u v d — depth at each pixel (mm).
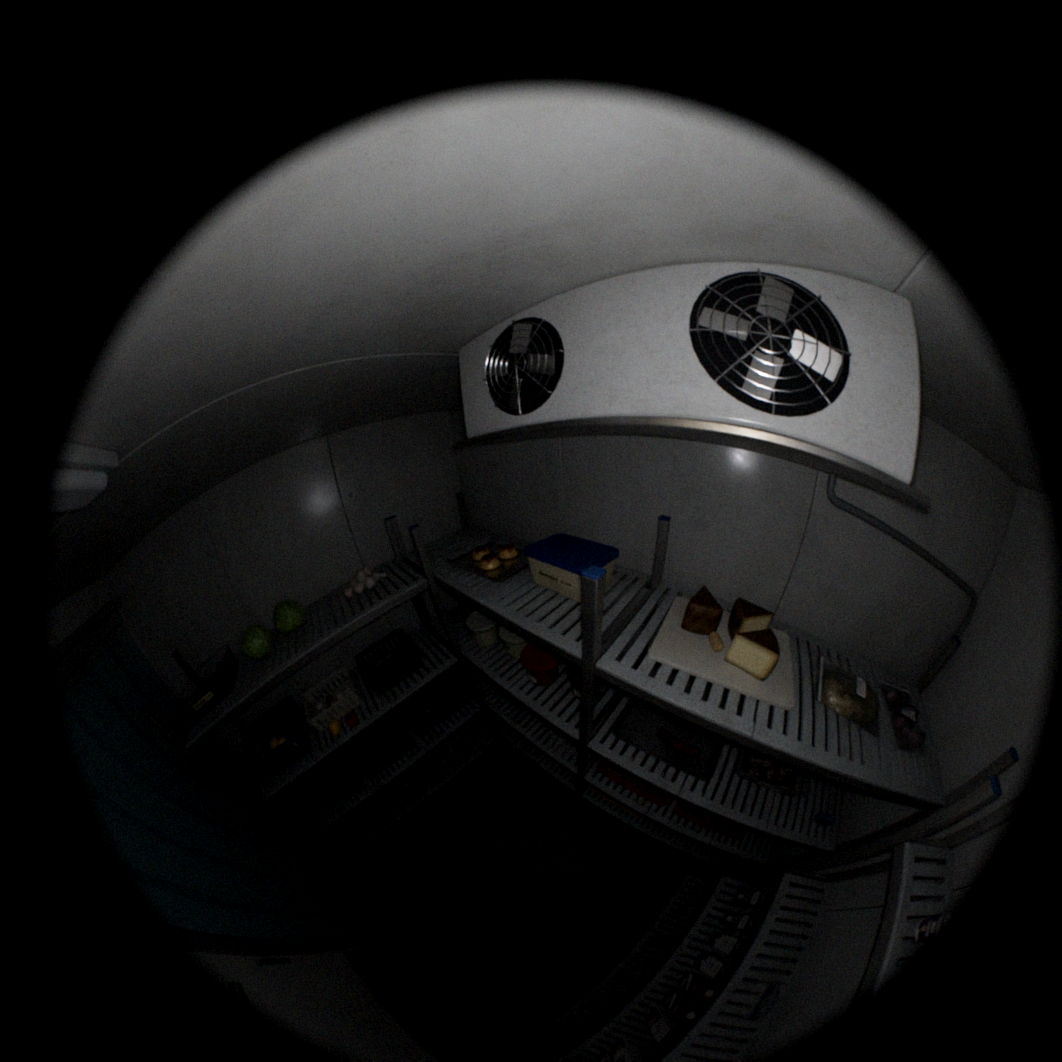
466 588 808
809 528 419
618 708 873
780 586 544
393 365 361
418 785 1234
